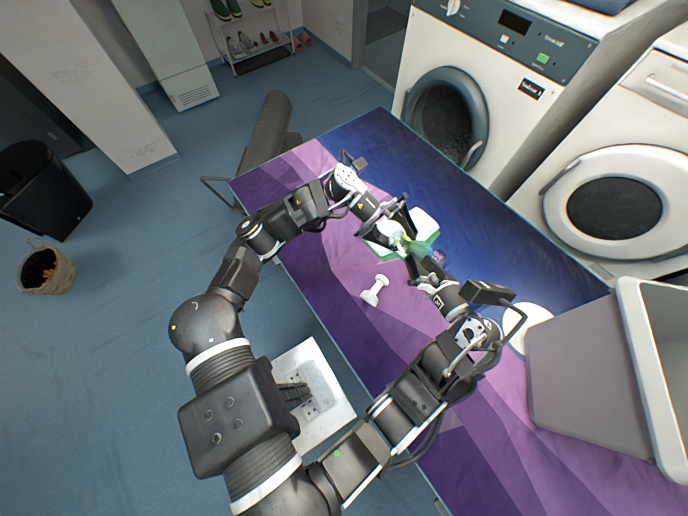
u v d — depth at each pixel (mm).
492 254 896
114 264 1839
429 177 1055
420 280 463
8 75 1850
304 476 345
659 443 368
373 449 399
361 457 375
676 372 592
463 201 998
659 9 741
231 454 310
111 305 1706
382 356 764
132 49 2425
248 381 343
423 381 427
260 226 530
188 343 385
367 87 2636
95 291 1753
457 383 387
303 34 2980
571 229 1071
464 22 910
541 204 1160
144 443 1366
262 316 1642
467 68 988
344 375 1478
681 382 580
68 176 1836
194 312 409
